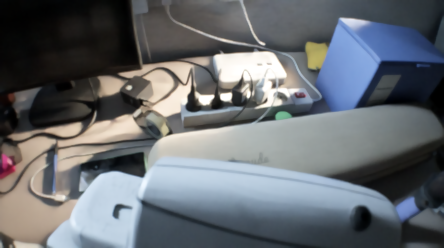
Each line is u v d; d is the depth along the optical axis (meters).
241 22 0.714
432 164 0.544
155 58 0.742
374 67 0.451
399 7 0.756
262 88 0.541
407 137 0.461
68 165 0.470
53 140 0.505
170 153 0.397
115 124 0.553
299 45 0.829
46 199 0.413
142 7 0.558
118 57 0.517
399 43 0.498
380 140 0.449
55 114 0.537
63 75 0.507
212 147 0.411
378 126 0.474
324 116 0.481
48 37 0.421
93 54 0.491
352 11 0.748
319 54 0.714
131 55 0.525
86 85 0.610
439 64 0.483
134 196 0.148
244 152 0.409
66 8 0.390
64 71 0.498
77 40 0.452
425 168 0.534
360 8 0.742
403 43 0.504
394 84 0.503
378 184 0.499
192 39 0.723
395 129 0.473
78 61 0.492
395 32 0.540
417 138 0.462
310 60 0.733
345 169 0.407
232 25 0.716
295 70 0.737
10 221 0.364
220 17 0.686
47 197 0.412
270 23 0.736
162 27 0.666
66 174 0.456
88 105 0.564
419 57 0.471
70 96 0.580
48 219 0.387
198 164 0.054
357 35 0.484
